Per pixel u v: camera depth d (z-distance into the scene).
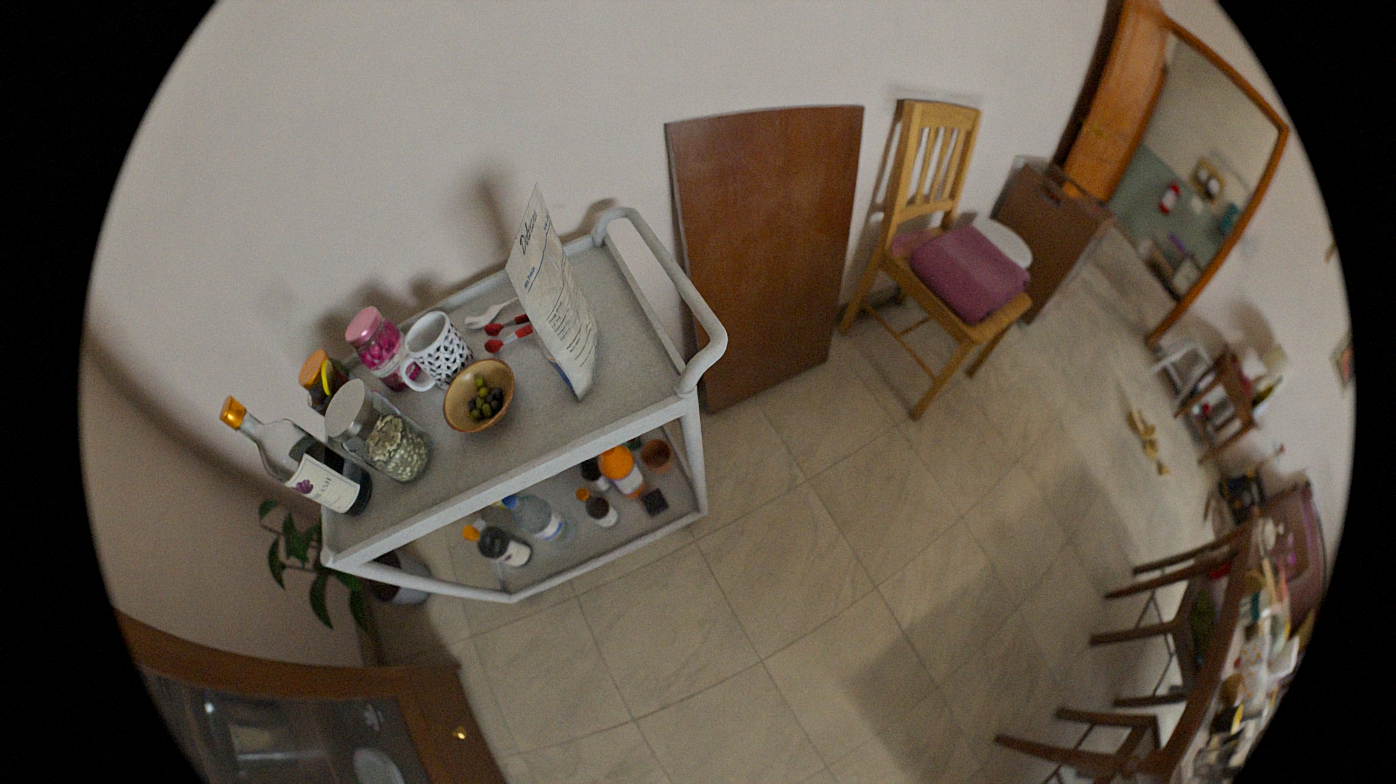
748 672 0.880
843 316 1.407
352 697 0.377
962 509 1.095
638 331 0.554
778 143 0.688
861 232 1.117
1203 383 1.108
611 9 0.367
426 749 0.466
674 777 0.712
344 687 0.372
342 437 0.302
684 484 1.035
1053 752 0.430
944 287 0.923
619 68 0.461
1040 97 0.838
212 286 0.232
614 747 0.754
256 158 0.189
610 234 0.732
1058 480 1.120
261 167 0.207
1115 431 1.215
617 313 0.573
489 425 0.439
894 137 0.829
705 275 0.862
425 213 0.482
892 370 1.382
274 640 0.395
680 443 1.235
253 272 0.299
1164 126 1.200
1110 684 0.650
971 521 1.071
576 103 0.480
